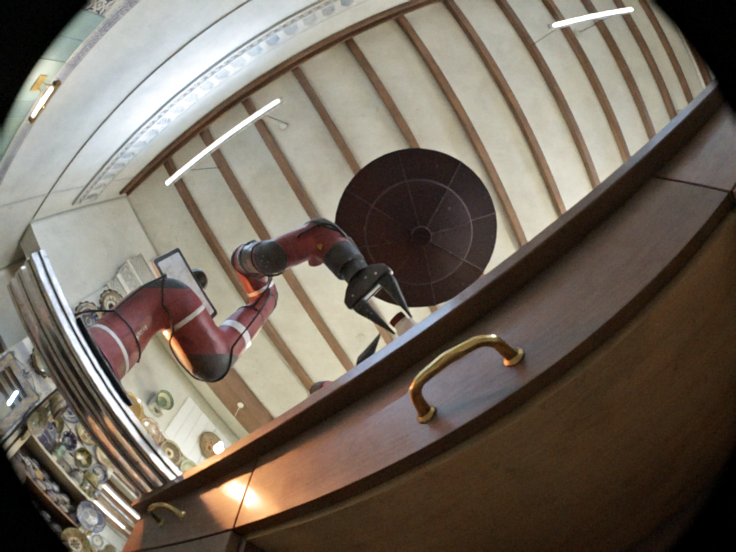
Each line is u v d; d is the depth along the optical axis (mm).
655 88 2983
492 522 315
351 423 398
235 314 1027
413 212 1754
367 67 3099
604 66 2988
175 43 1589
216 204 3691
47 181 1824
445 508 303
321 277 3948
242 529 348
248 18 1814
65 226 2522
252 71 2759
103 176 2583
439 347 408
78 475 1881
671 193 279
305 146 3485
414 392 308
